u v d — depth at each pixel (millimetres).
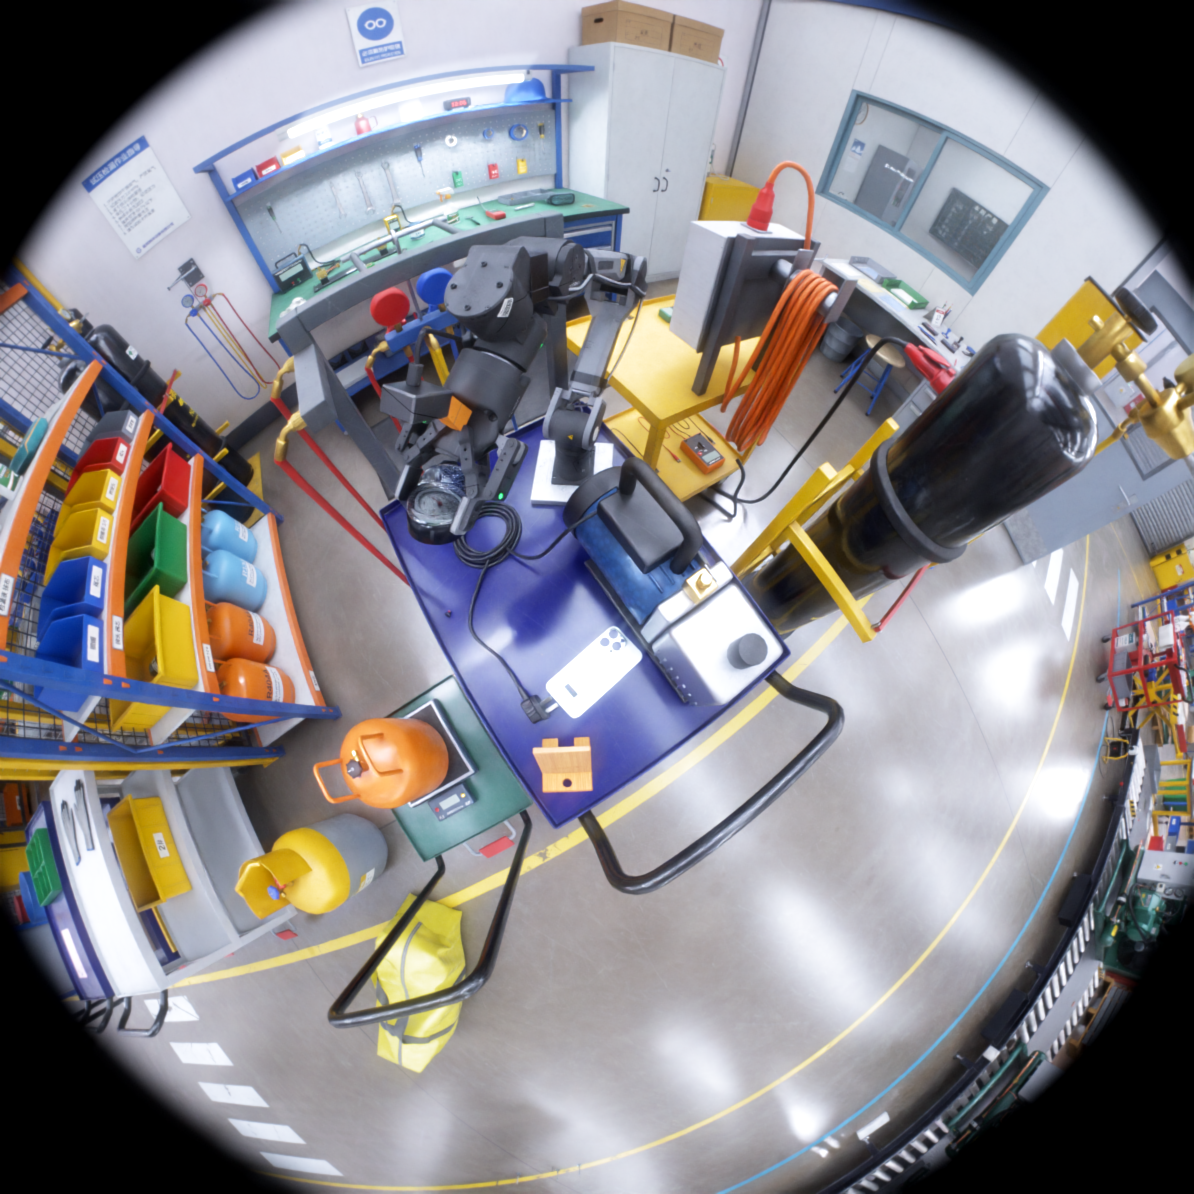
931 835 1125
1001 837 1058
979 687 1365
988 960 748
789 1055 742
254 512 1580
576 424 557
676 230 1891
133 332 653
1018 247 604
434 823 1011
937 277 1186
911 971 848
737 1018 872
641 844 1183
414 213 1280
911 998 772
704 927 1058
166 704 495
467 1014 869
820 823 1193
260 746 1103
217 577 1013
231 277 899
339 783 1194
